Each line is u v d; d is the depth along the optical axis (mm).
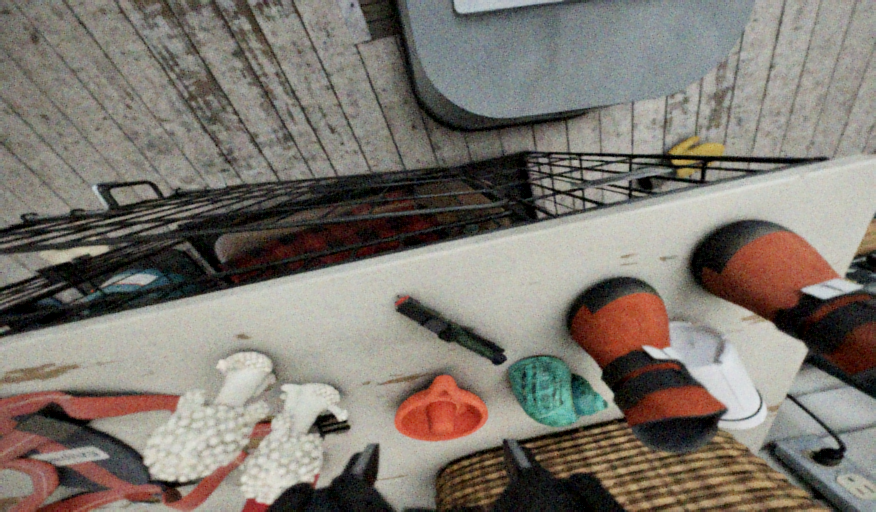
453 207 233
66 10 555
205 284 872
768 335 267
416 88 625
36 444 237
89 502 292
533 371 238
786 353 284
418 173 770
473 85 427
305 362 231
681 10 405
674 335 236
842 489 390
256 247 757
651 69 438
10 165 675
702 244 205
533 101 445
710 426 168
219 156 706
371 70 647
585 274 212
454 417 256
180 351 213
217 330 207
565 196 842
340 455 302
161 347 210
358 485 131
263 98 655
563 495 129
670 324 242
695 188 209
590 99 451
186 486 305
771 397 323
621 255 206
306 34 605
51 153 670
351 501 114
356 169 750
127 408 224
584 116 736
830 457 406
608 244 201
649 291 198
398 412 245
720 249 191
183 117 659
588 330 202
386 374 246
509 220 831
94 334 199
